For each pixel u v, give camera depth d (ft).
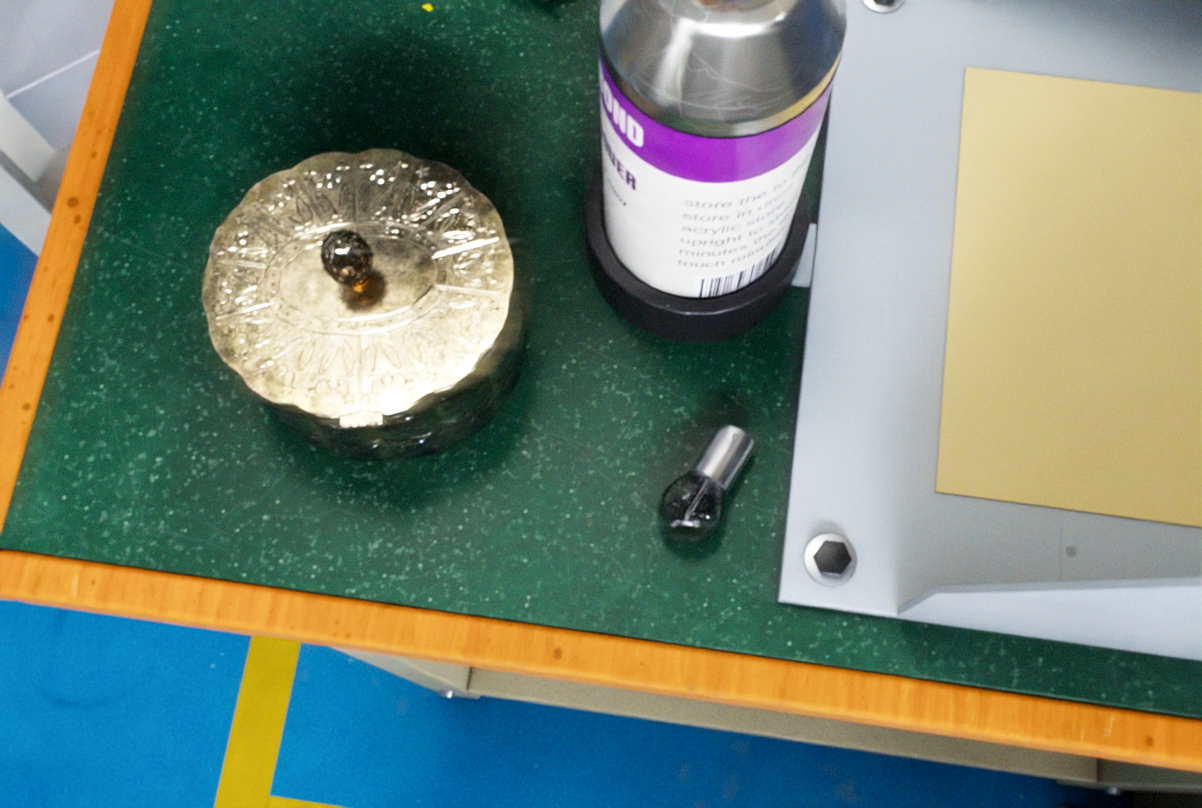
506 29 1.637
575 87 1.611
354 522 1.453
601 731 3.855
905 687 1.389
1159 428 1.446
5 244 4.359
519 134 1.593
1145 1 1.610
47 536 1.454
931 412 1.458
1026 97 1.571
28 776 3.846
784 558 1.413
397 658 2.459
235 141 1.597
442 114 1.603
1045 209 1.527
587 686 3.500
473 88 1.613
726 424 1.431
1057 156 1.547
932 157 1.552
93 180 1.585
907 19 1.609
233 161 1.589
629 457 1.469
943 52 1.594
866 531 1.420
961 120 1.566
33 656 3.950
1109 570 1.402
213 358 1.513
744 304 1.417
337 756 3.847
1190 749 1.365
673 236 1.278
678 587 1.425
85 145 1.599
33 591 1.437
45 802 3.823
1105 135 1.554
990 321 1.487
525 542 1.442
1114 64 1.585
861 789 3.794
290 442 1.481
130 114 1.610
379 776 3.828
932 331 1.487
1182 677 1.387
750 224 1.255
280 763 3.844
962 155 1.549
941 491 1.429
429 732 3.863
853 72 1.588
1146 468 1.432
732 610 1.416
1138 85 1.576
